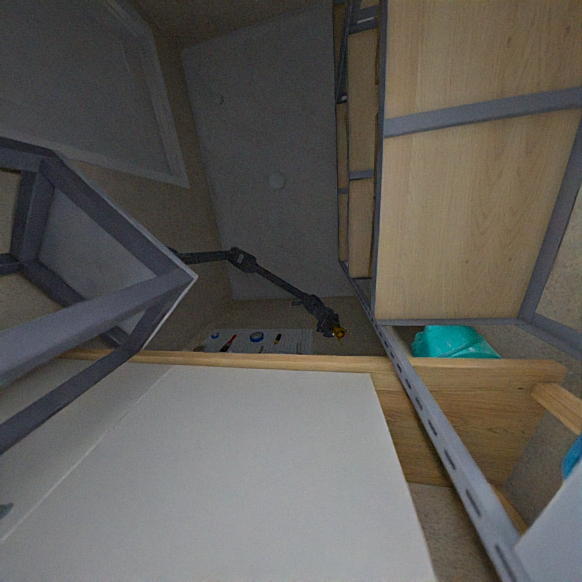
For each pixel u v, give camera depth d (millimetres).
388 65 360
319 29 1380
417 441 508
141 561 215
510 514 459
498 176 390
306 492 260
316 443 318
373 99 707
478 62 335
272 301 2156
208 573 203
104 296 243
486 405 429
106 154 1031
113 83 1075
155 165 1358
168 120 1387
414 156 405
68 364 622
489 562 424
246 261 883
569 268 377
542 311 431
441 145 390
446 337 487
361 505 241
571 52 307
